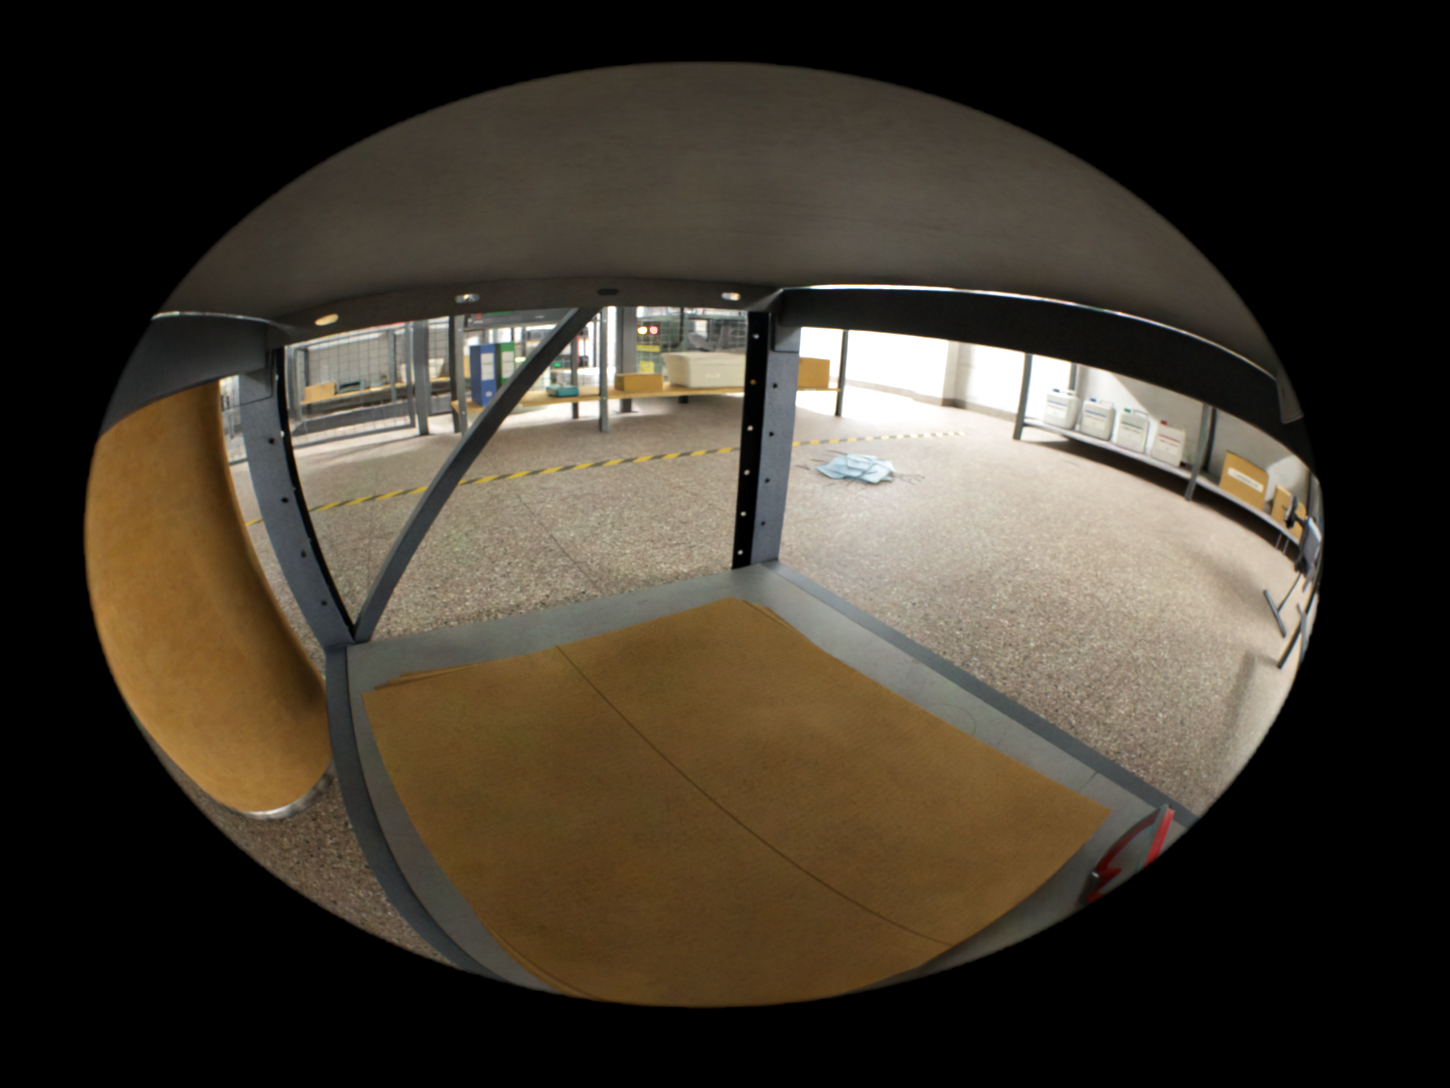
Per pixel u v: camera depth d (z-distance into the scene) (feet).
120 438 0.465
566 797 0.995
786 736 1.231
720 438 6.785
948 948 0.404
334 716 1.239
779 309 1.767
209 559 0.989
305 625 2.363
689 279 1.538
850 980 0.347
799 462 5.743
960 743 1.157
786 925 0.617
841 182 0.375
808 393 12.039
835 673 1.489
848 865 0.792
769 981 0.397
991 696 1.469
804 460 5.836
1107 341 0.834
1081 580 3.124
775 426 2.071
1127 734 1.597
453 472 1.574
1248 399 0.511
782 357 1.915
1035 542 3.773
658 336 9.168
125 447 0.508
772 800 1.012
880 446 6.751
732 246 0.870
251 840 0.680
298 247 0.360
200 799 0.674
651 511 4.187
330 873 0.794
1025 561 3.428
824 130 0.218
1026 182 0.222
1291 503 2.083
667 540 3.661
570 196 0.452
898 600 2.918
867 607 2.846
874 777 1.068
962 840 0.814
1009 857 0.712
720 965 0.479
